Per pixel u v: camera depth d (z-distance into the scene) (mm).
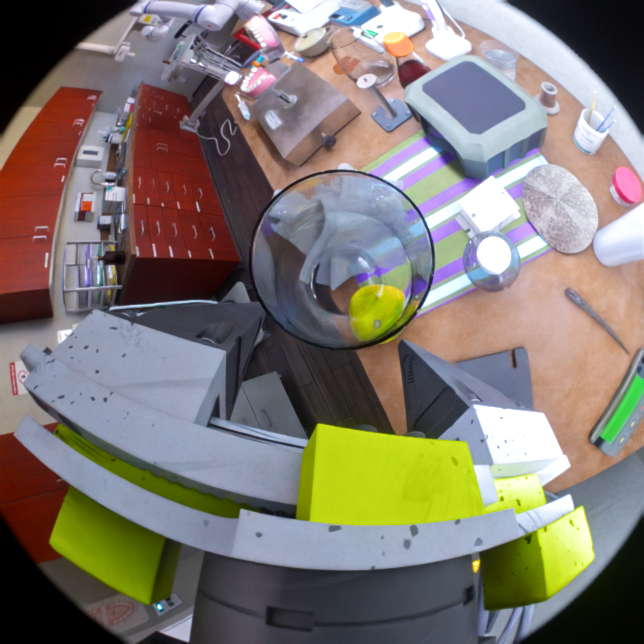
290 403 1609
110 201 1179
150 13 399
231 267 1757
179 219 1473
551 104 153
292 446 59
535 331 255
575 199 180
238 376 82
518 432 58
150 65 1509
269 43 210
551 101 147
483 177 248
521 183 232
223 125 1947
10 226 612
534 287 250
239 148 1821
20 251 681
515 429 59
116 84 1452
